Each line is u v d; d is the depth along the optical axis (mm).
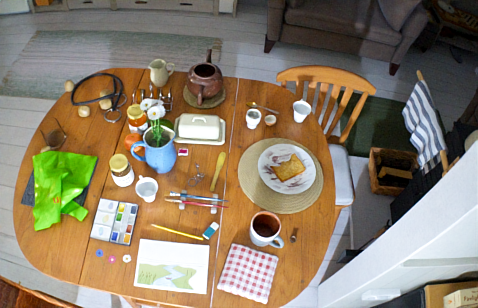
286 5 2363
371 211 1910
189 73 1253
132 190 1095
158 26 2791
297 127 1302
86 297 1532
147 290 916
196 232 1035
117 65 2470
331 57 2733
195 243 1015
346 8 2412
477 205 589
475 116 2095
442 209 726
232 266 964
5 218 1704
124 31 2719
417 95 996
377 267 1041
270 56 2660
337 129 2292
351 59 2753
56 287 1533
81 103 1221
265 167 1164
